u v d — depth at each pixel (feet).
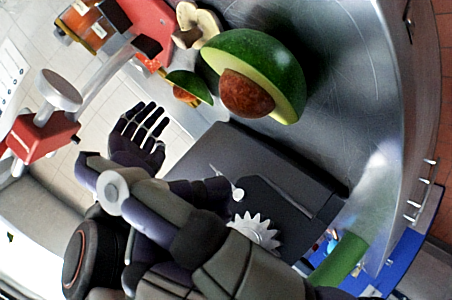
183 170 1.083
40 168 1.451
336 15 0.178
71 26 0.754
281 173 0.765
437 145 1.921
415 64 0.333
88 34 1.073
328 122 0.411
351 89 0.270
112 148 0.542
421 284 2.419
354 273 2.235
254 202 0.687
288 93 0.243
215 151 1.037
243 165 0.888
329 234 1.920
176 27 0.516
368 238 0.827
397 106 0.205
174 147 2.154
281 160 0.799
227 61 0.252
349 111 0.318
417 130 0.470
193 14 0.363
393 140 0.260
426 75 0.460
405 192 0.398
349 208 0.745
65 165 1.611
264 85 0.256
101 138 1.753
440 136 1.770
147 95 1.858
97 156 0.198
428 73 0.491
